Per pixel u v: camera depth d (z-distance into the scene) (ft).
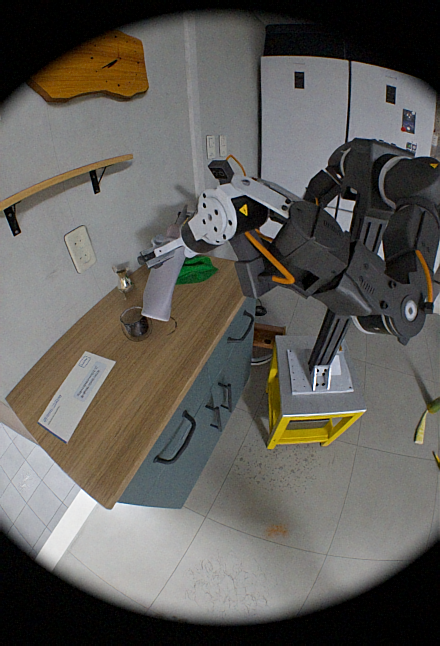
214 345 1.782
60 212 1.497
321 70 2.757
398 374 4.203
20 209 1.159
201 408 2.031
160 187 2.516
